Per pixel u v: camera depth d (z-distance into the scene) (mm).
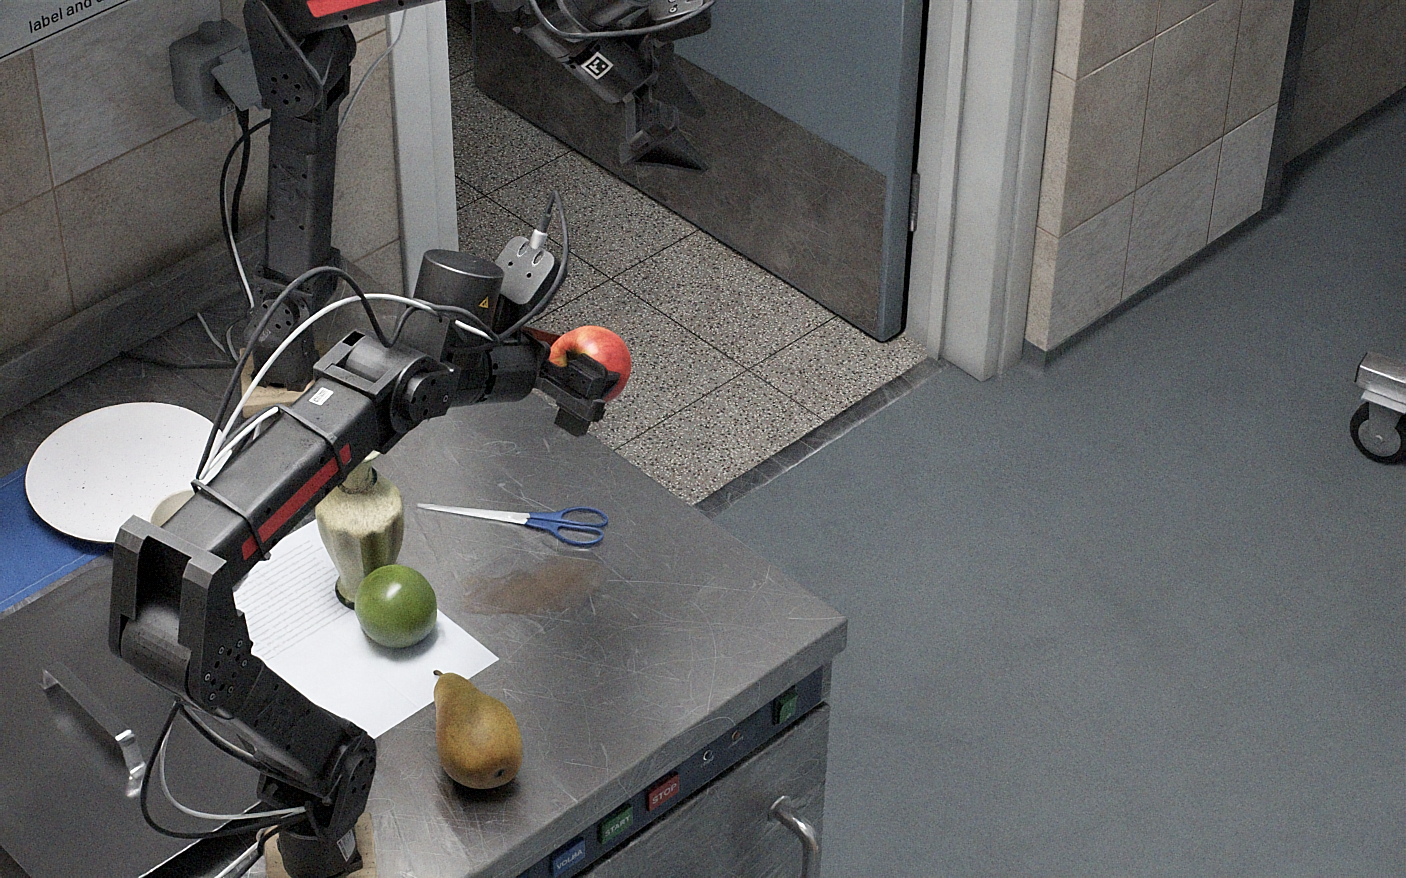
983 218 3839
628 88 2256
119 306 2635
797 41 3889
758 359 4050
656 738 2284
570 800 2229
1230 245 4260
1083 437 3919
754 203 4144
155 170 2649
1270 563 3718
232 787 2181
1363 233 4310
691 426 3932
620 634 2378
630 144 2224
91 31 2503
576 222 4310
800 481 3842
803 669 2383
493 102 4571
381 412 1942
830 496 3819
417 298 2003
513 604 2405
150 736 2223
